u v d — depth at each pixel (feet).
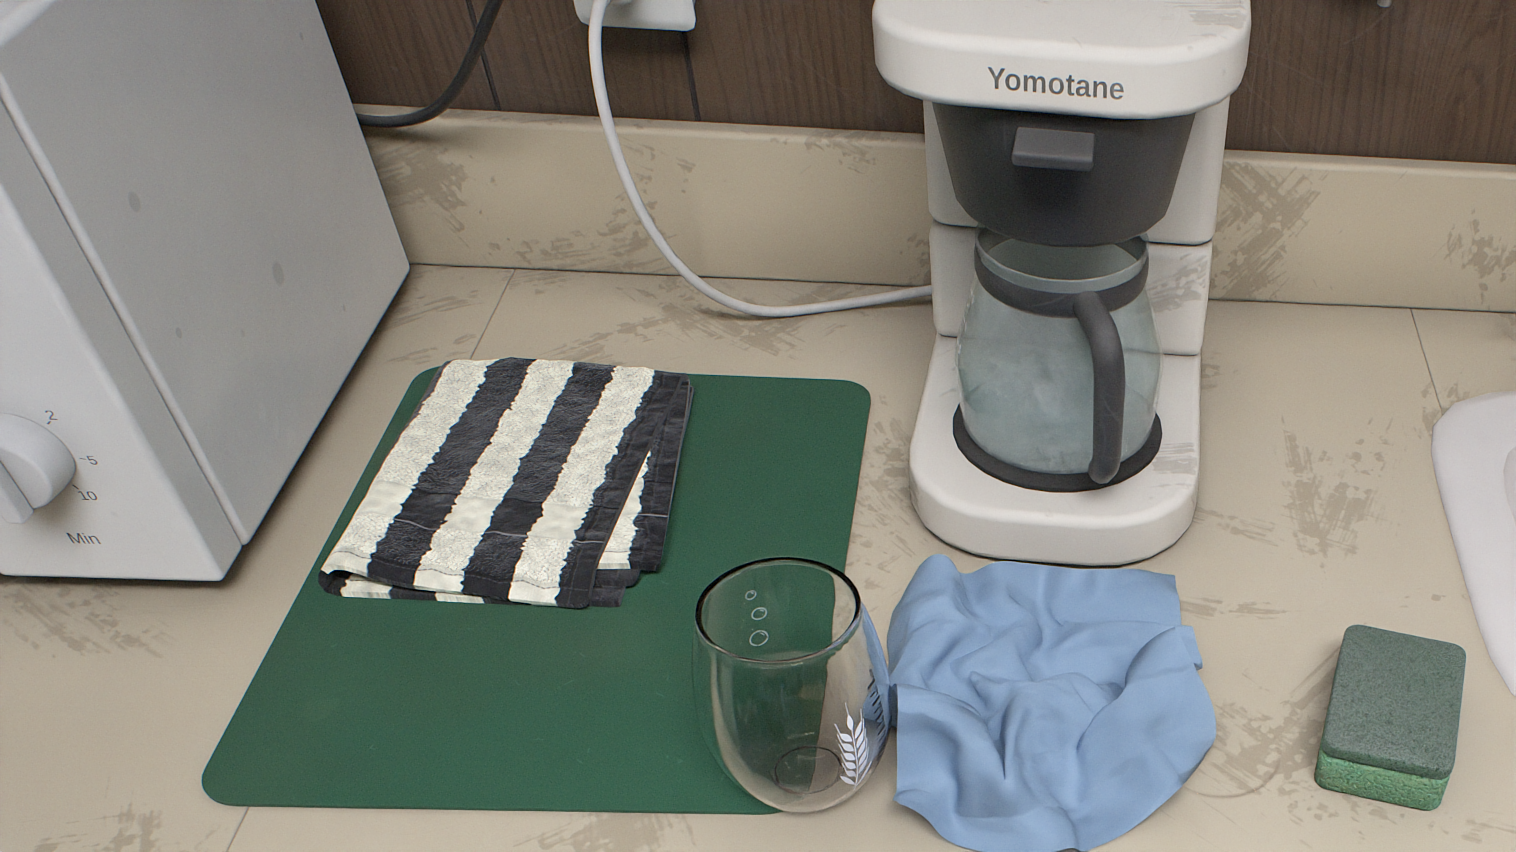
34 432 2.085
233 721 2.200
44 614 2.336
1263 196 3.057
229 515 2.363
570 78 2.879
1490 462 2.863
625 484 2.564
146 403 2.135
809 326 3.062
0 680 2.235
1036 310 2.316
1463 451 2.882
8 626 2.313
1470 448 2.891
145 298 2.124
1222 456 2.853
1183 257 2.679
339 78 2.696
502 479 2.550
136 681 2.253
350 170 2.744
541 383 2.745
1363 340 3.180
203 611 2.366
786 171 2.978
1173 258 2.680
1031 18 1.970
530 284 3.095
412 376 2.842
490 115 2.894
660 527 2.520
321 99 2.630
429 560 2.396
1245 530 2.701
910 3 1.975
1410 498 2.804
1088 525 2.498
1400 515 2.765
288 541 2.495
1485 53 2.905
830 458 2.745
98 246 2.017
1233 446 2.878
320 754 2.169
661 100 2.919
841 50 2.856
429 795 2.131
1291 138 3.026
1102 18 1.987
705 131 2.916
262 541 2.490
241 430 2.383
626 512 2.533
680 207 3.030
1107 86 1.953
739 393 2.866
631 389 2.754
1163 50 1.938
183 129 2.211
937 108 2.097
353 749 2.180
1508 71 2.934
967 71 1.944
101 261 2.025
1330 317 3.235
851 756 2.025
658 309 3.065
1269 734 2.349
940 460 2.572
